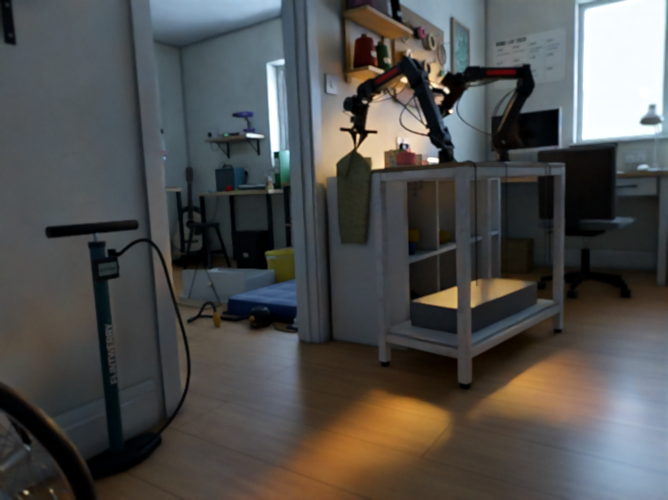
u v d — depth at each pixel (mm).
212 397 1742
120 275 1451
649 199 3698
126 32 1444
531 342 2187
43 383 1279
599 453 1278
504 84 4174
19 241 1221
